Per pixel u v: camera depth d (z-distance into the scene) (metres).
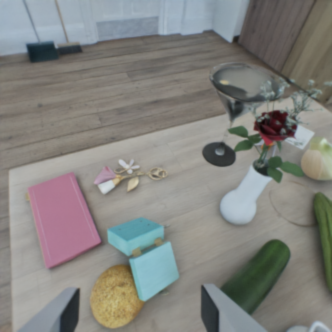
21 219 0.371
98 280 0.297
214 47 2.555
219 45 2.595
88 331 0.283
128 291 0.283
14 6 1.987
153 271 0.295
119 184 0.424
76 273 0.324
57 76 2.008
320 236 0.379
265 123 0.241
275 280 0.299
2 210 1.175
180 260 0.343
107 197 0.405
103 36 2.462
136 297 0.284
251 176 0.305
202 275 0.331
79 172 0.437
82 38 2.374
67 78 1.996
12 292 0.306
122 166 0.449
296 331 0.263
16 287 0.309
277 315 0.304
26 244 0.346
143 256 0.290
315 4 1.778
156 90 1.949
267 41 2.282
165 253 0.313
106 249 0.347
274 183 0.445
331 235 0.345
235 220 0.370
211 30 2.867
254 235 0.374
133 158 0.467
